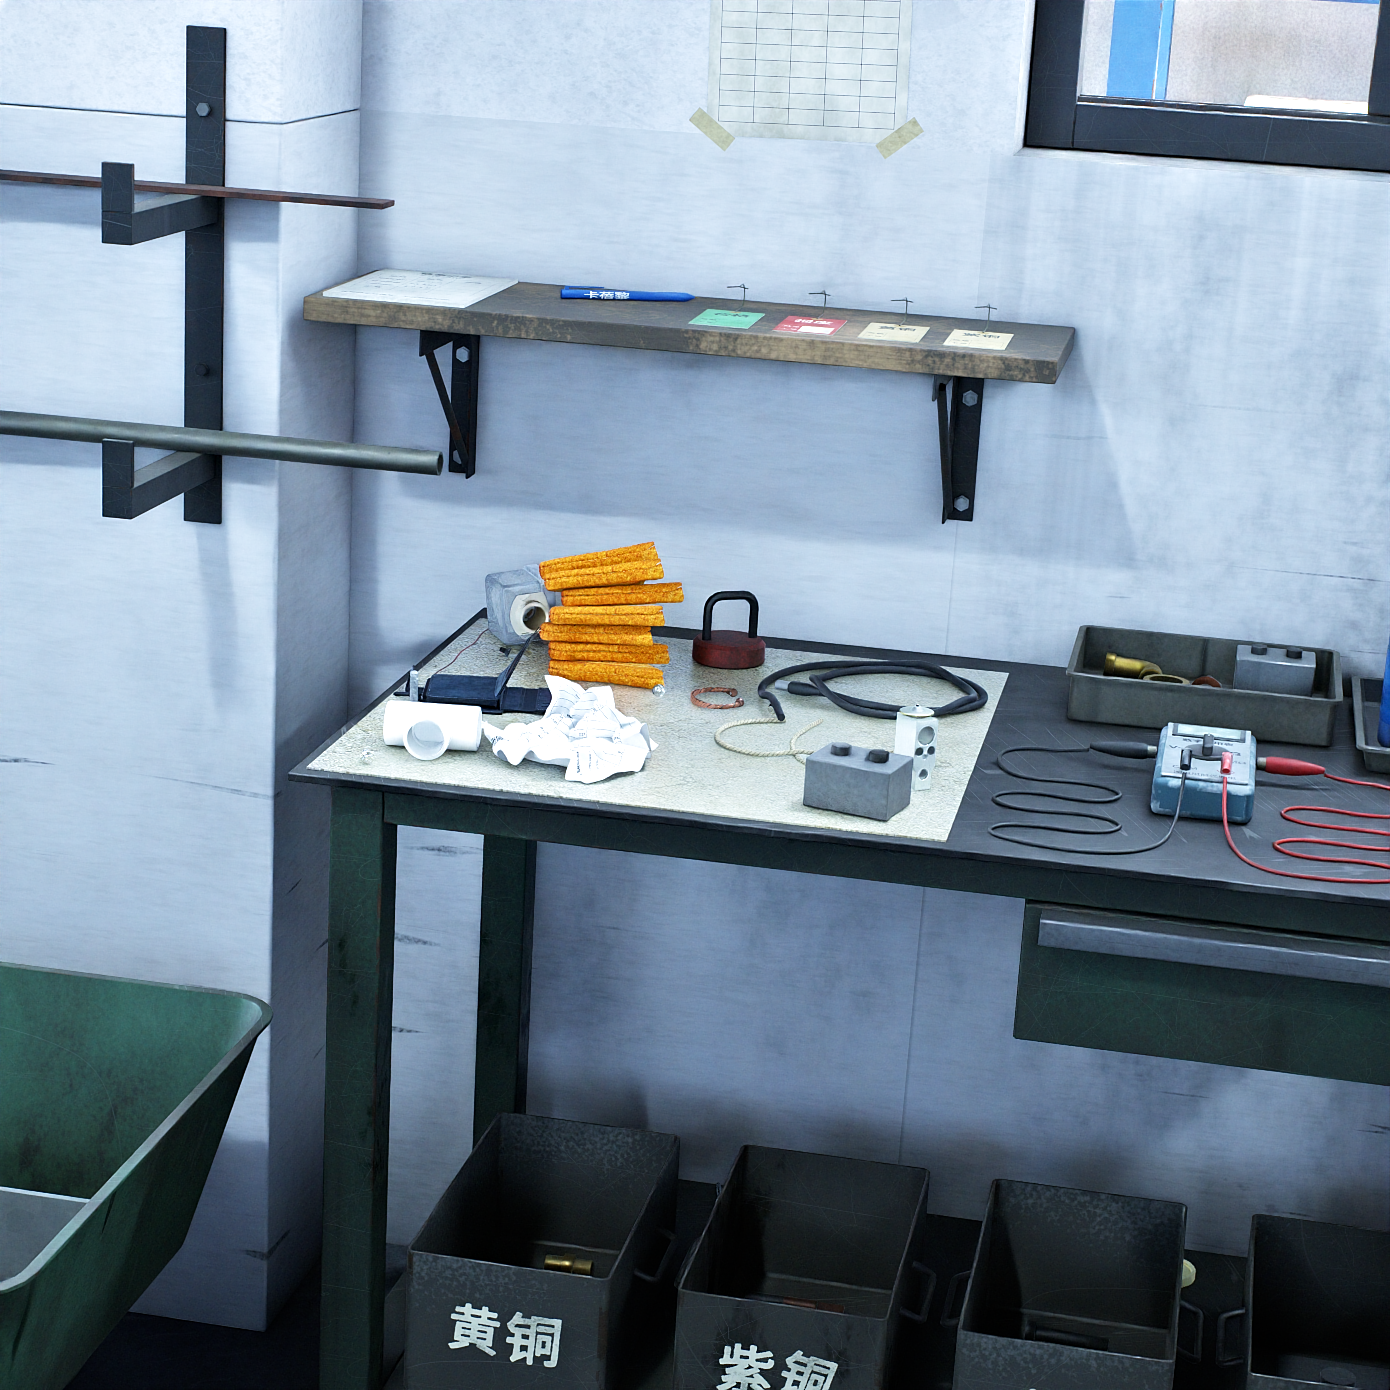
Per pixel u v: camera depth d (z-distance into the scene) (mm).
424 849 3257
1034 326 2943
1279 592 2986
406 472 2846
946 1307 2785
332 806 2564
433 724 2630
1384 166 2971
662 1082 3273
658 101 2984
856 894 3167
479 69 3013
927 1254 3097
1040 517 3017
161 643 2983
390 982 2640
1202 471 2970
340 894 2584
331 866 2579
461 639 2998
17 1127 2851
